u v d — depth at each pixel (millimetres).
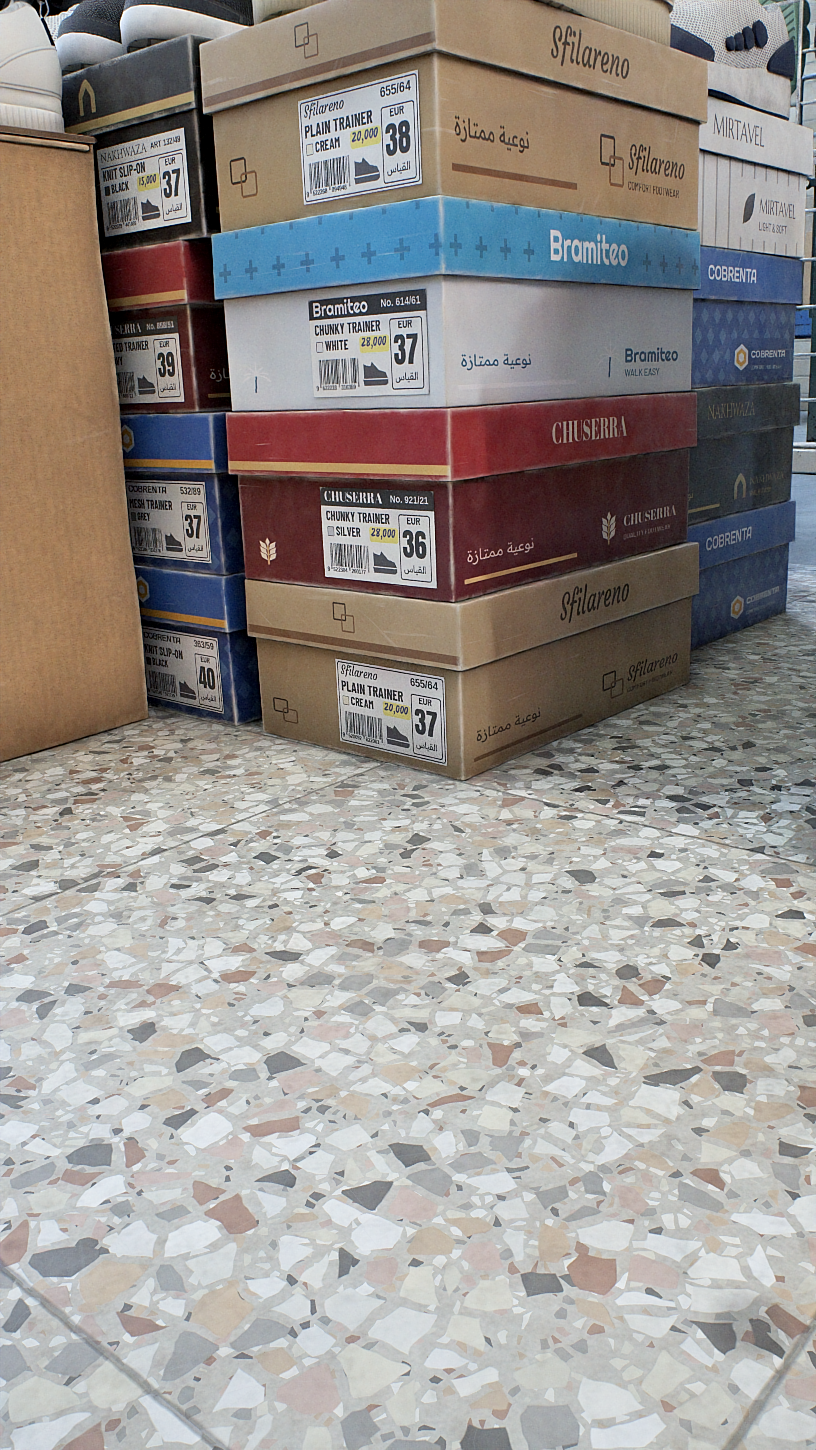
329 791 706
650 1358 290
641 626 844
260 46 671
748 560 1075
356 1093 406
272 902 559
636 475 812
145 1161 374
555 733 782
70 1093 412
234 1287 320
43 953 516
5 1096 412
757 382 1043
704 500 994
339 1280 321
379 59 618
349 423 695
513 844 616
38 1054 437
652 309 794
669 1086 402
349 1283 320
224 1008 465
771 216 1004
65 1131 391
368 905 551
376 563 713
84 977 494
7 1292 320
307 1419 277
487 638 702
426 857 604
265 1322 307
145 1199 356
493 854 604
